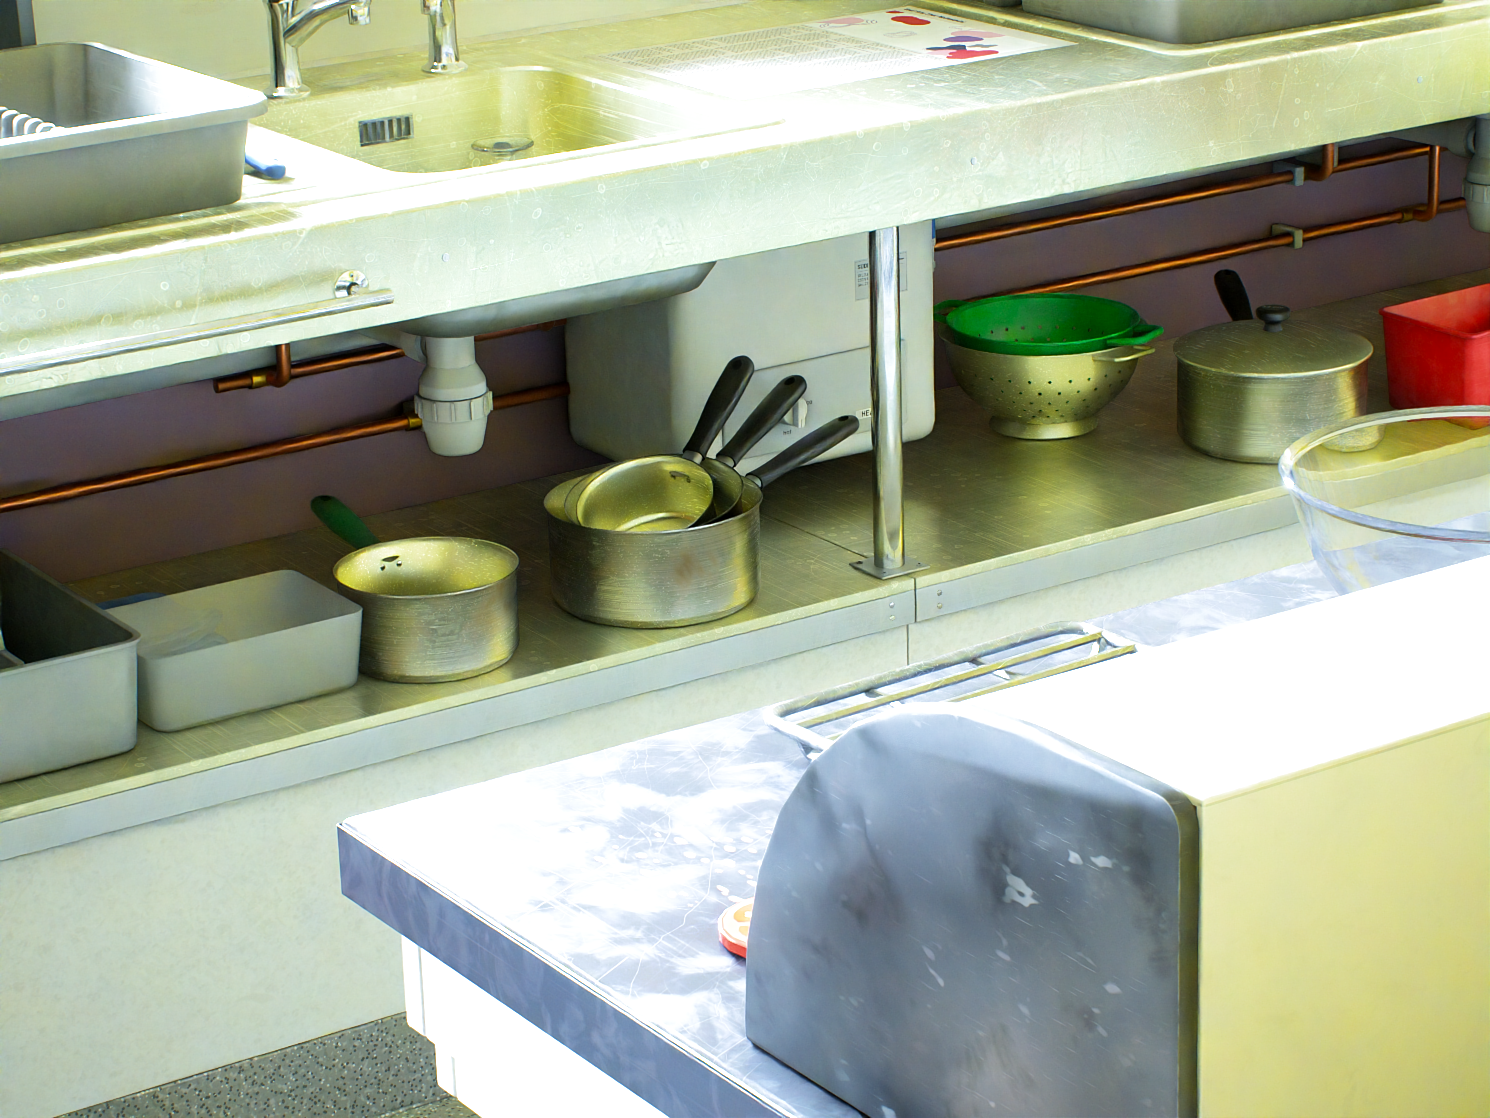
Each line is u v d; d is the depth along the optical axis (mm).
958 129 3542
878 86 3664
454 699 3494
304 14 3659
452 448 3722
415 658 3509
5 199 3135
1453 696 1272
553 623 3675
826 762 1359
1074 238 4493
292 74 3687
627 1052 1490
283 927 3469
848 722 1774
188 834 3386
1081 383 4150
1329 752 1226
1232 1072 1231
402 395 4020
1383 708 1263
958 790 1290
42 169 3145
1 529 3793
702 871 1610
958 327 4268
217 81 3324
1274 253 4682
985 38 3884
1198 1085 1225
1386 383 4391
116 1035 3396
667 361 3899
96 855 3338
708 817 1668
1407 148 4709
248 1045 3479
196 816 3386
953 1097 1333
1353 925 1246
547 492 4084
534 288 3320
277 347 3828
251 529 3957
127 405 3838
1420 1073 1283
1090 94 3622
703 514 3656
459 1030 1660
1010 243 4440
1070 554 3881
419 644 3504
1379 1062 1270
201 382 3880
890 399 3735
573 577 3664
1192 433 4142
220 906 3424
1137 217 4541
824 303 3965
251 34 3809
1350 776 1227
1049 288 4432
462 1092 1692
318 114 3695
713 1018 1471
